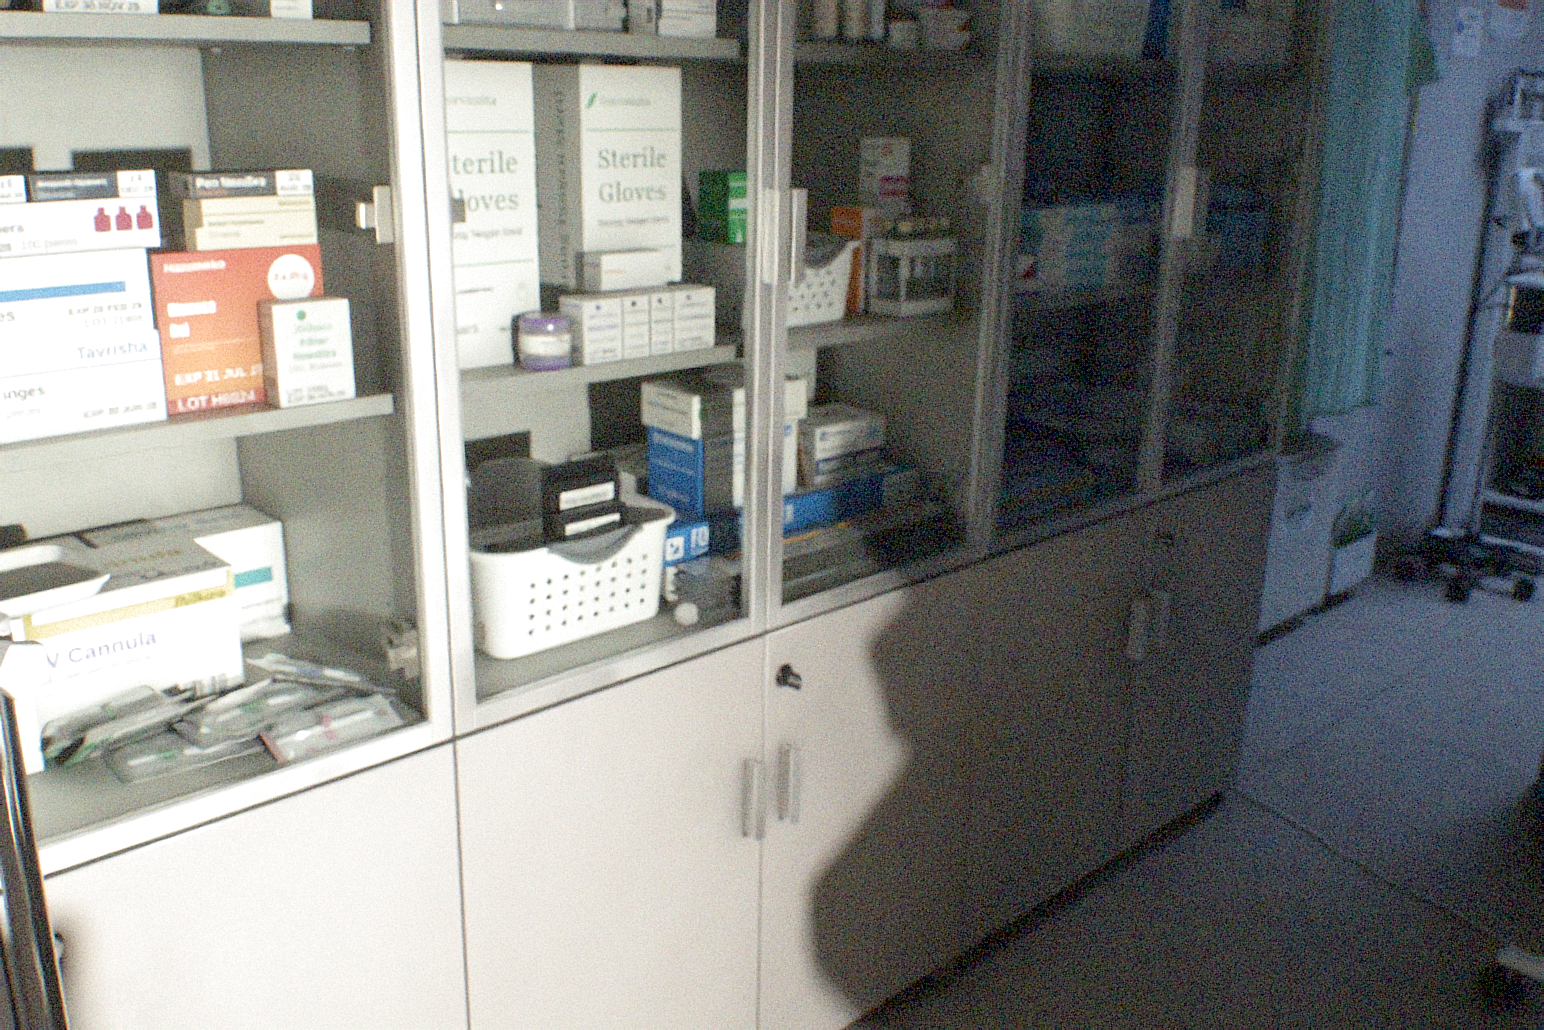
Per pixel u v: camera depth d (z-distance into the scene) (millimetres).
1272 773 2825
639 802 1570
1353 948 2245
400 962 1389
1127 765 2354
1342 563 3669
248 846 1242
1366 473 3874
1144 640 2240
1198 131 2059
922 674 1891
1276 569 3380
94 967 1166
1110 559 2164
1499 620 3677
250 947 1267
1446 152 3773
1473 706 3151
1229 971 2182
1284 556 3394
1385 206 3231
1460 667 3368
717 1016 1751
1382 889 2415
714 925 1708
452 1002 1447
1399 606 3767
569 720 1470
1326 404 3263
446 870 1402
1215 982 2155
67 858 1129
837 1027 1938
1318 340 3196
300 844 1279
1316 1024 2058
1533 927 2302
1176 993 2127
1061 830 2249
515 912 1479
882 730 1856
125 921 1176
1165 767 2453
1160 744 2420
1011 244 1811
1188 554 2335
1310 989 2140
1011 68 1730
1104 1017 2069
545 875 1496
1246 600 2526
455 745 1377
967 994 2116
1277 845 2554
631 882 1590
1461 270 4028
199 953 1232
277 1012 1302
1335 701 3167
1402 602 3798
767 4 1437
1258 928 2297
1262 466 2458
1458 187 3882
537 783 1459
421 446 1272
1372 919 2325
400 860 1361
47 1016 867
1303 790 2758
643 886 1605
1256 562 2519
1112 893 2390
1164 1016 2073
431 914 1402
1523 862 2502
